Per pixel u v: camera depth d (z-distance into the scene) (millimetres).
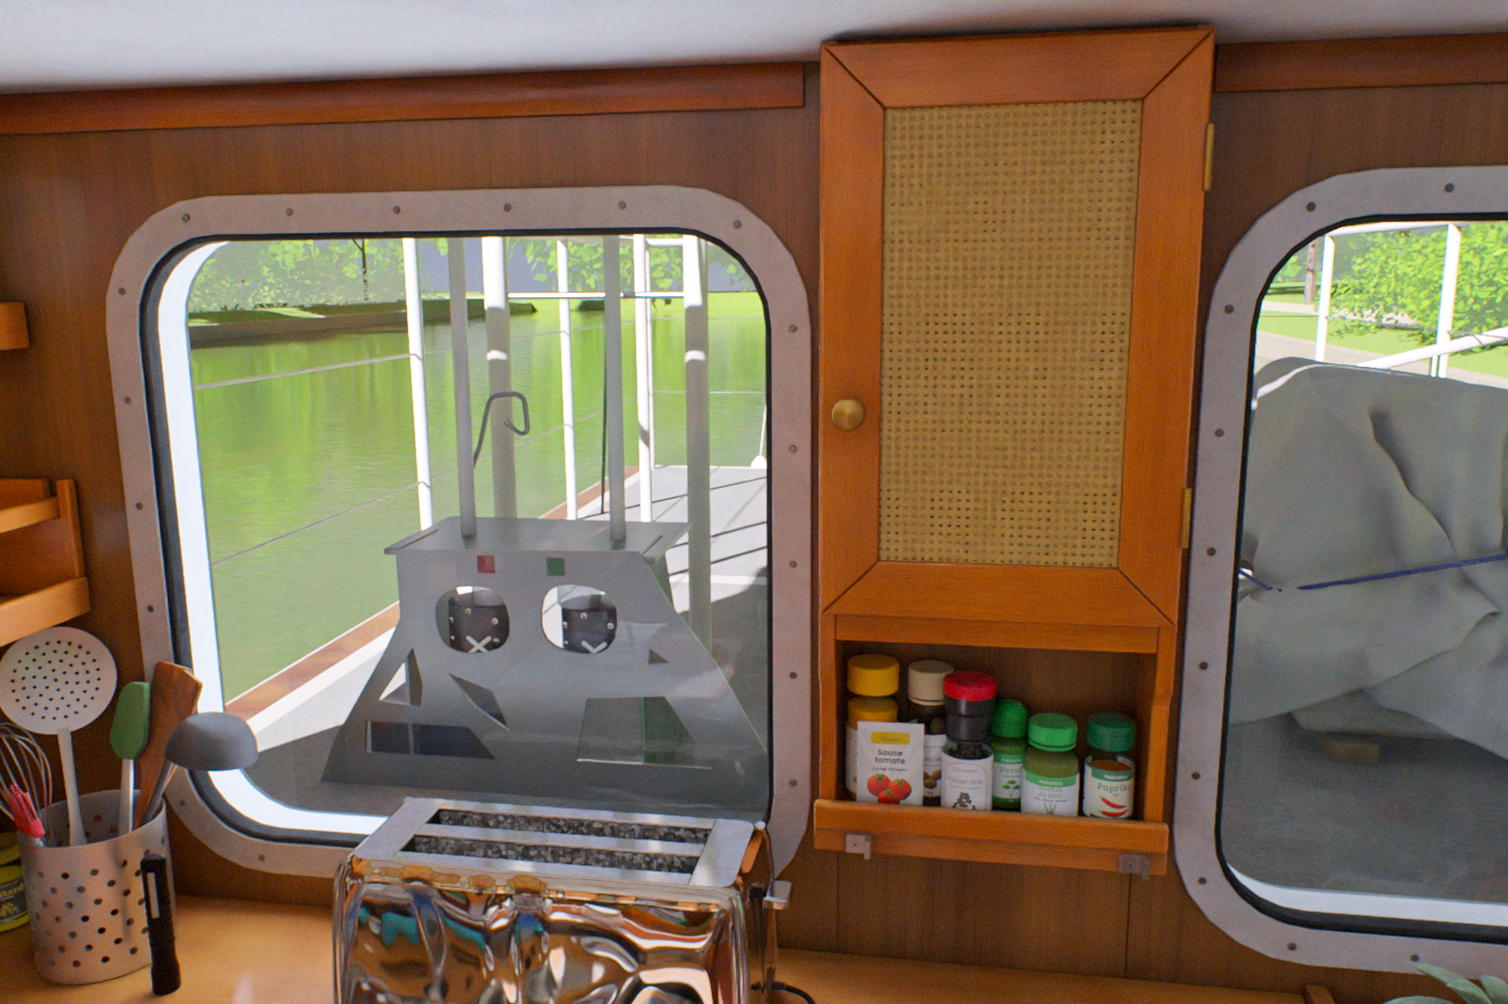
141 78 1129
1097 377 977
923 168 969
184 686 1263
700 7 853
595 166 1127
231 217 1196
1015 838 1076
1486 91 986
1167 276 946
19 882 1293
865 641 1170
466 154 1146
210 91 1173
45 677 1347
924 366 1001
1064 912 1188
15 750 1374
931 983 1184
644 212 1122
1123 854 1060
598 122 1118
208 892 1365
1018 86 938
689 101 1094
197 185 1201
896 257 986
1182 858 1152
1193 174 928
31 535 1293
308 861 1327
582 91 1109
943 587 1026
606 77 1103
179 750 1155
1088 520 1000
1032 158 953
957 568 1021
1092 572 1001
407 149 1155
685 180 1114
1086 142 944
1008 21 911
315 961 1233
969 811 1084
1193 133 922
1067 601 1009
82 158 1217
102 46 973
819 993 1169
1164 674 1025
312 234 1187
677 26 917
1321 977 1155
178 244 1213
